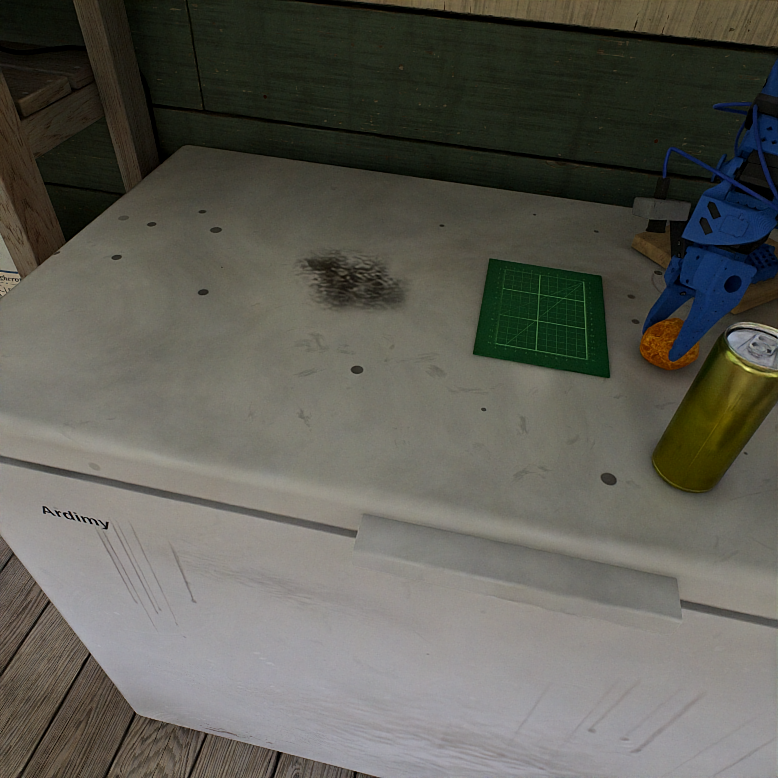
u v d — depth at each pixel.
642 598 0.423
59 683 1.139
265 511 0.494
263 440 0.485
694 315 0.517
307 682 0.765
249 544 0.543
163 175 0.818
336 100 0.915
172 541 0.571
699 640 0.496
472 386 0.545
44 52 0.862
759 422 0.411
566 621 0.520
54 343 0.557
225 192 0.792
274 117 0.954
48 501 0.567
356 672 0.706
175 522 0.543
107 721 1.096
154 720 1.102
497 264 0.693
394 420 0.509
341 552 0.518
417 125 0.916
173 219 0.734
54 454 0.497
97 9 0.805
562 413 0.526
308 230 0.732
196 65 0.924
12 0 0.913
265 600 0.619
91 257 0.664
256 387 0.529
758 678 0.520
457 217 0.777
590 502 0.458
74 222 1.184
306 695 0.801
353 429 0.499
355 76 0.886
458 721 0.749
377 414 0.513
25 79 0.806
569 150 0.895
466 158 0.936
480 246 0.726
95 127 1.031
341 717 0.835
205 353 0.558
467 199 0.815
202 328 0.584
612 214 0.806
